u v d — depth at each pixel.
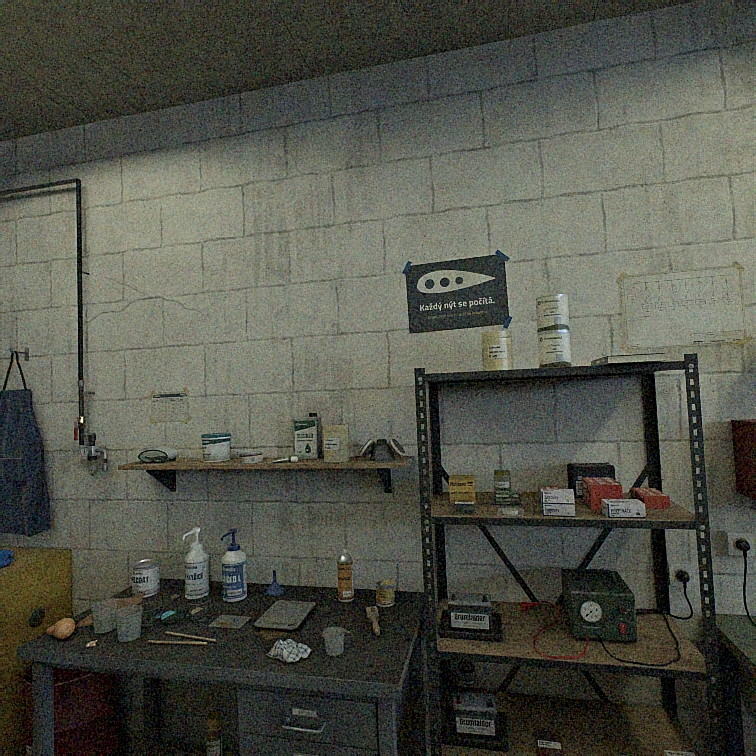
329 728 1.442
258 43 1.977
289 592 2.053
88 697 2.016
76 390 2.447
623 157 1.891
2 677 2.044
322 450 2.134
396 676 1.405
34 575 2.209
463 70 2.049
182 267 2.330
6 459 2.407
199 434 2.277
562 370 1.518
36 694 1.680
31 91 2.219
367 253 2.118
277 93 2.246
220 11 1.808
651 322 1.846
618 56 1.908
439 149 2.060
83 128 2.494
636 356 1.433
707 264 1.810
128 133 2.429
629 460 1.848
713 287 1.802
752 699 1.729
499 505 1.711
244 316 2.245
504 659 1.528
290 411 2.175
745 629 1.632
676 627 1.664
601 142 1.912
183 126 2.356
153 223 2.376
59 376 2.474
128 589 2.160
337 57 2.078
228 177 2.289
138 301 2.380
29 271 2.542
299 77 2.198
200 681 1.545
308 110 2.207
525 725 1.719
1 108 2.337
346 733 1.430
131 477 2.354
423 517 1.599
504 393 1.963
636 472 1.841
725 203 1.804
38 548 2.447
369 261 2.115
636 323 1.858
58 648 1.651
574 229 1.924
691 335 1.812
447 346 2.023
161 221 2.366
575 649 1.549
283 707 1.478
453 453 2.002
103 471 2.393
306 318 2.173
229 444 2.157
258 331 2.225
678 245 1.835
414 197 2.078
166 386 2.327
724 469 1.774
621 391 1.863
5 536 2.517
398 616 1.788
